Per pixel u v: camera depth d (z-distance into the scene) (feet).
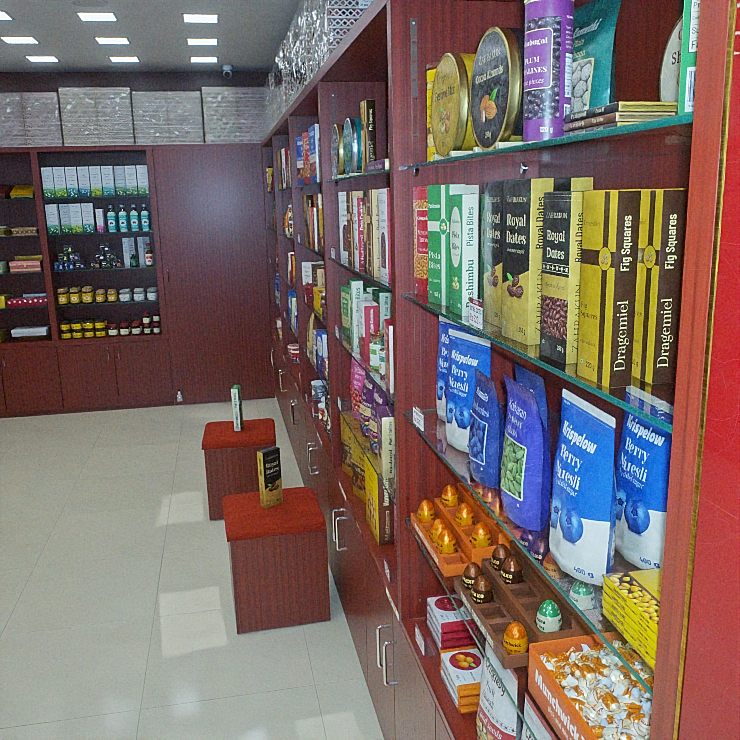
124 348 20.985
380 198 6.659
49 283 20.223
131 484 15.673
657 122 2.353
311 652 9.697
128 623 10.468
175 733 8.260
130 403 21.351
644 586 2.964
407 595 6.511
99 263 20.551
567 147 4.533
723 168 2.000
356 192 8.204
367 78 9.057
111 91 19.557
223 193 20.602
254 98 20.830
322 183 9.457
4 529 13.621
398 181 5.715
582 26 4.461
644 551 3.413
